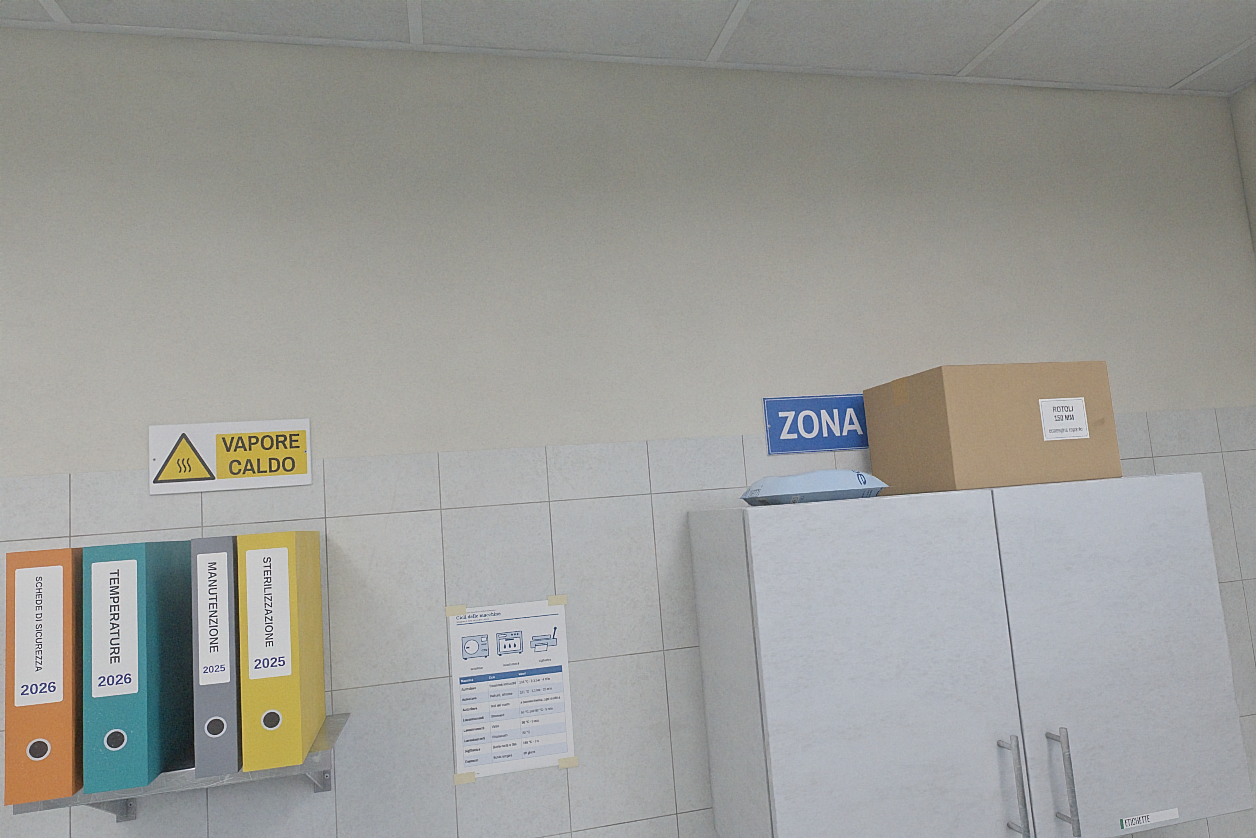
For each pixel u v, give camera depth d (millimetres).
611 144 1623
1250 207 1982
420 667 1415
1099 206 1886
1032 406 1425
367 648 1399
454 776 1403
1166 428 1848
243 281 1429
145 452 1359
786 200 1698
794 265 1684
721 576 1381
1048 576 1361
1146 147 1941
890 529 1304
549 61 1615
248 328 1421
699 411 1595
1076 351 1820
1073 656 1353
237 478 1381
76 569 1068
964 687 1299
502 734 1430
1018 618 1338
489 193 1552
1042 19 1618
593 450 1534
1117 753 1349
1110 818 1330
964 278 1776
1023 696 1322
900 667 1278
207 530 1364
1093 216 1878
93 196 1390
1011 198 1831
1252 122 1966
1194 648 1410
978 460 1381
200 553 1089
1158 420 1846
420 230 1513
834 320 1689
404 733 1395
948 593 1314
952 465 1370
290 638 1101
